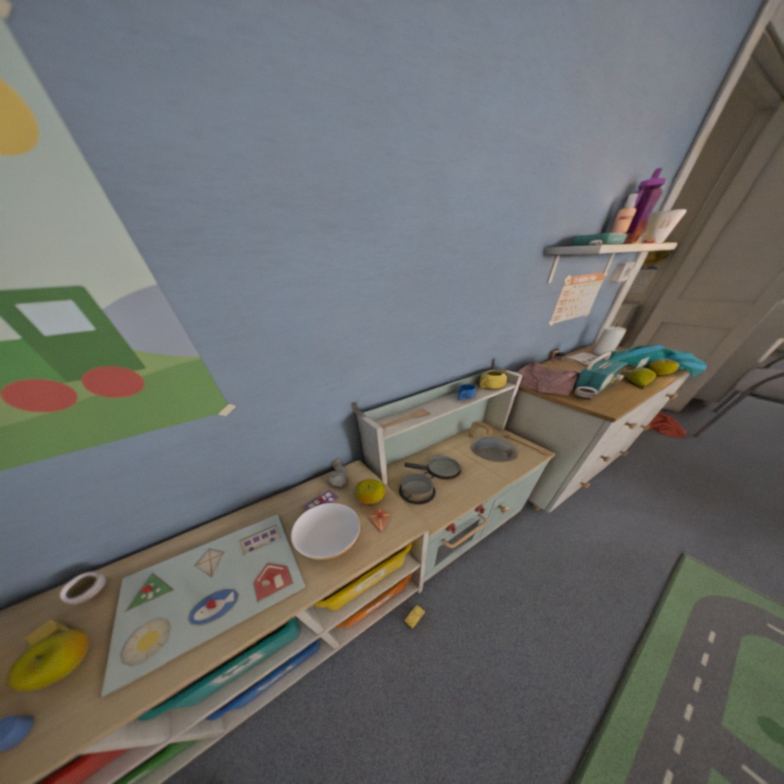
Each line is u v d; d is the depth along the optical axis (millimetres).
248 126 360
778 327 1614
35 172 294
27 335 355
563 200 748
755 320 1518
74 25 264
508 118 542
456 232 620
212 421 553
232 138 358
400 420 772
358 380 703
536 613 912
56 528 504
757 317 1508
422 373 825
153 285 394
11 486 433
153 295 400
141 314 404
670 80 720
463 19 420
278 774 644
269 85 351
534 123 578
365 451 829
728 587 958
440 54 428
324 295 536
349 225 492
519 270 808
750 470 1452
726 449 1606
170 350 448
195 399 511
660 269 1819
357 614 768
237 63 328
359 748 674
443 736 687
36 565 521
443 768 644
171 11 287
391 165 476
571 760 648
